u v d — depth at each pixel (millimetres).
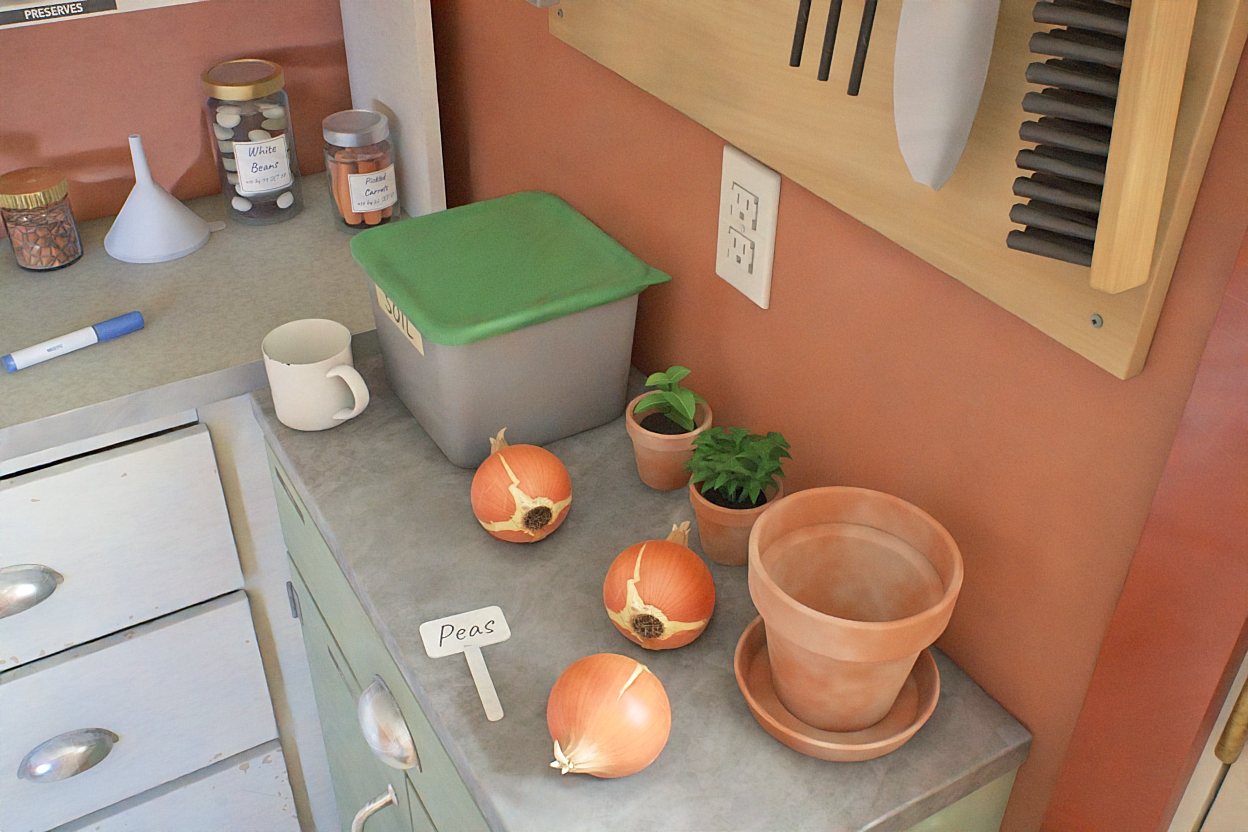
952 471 810
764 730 811
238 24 1398
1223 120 566
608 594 846
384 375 1159
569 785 773
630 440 1077
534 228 1093
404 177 1419
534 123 1227
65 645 1233
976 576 820
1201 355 613
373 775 1164
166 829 1438
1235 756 660
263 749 1464
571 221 1104
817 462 950
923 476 839
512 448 939
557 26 1084
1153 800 711
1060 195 584
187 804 1435
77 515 1165
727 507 921
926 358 800
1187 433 615
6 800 1295
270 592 1359
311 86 1480
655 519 989
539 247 1063
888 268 808
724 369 1035
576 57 1107
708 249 1002
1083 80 555
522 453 931
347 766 1303
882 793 770
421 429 1087
